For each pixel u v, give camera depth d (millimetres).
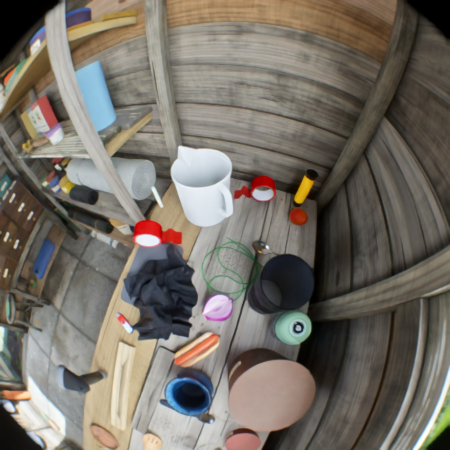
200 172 546
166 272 426
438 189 139
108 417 227
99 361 327
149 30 212
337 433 130
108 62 316
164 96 417
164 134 556
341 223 489
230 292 468
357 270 350
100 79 272
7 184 525
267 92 391
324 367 310
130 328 387
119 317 398
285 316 355
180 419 277
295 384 227
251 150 588
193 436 248
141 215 621
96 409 231
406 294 145
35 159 836
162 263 486
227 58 324
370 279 287
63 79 133
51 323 940
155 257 498
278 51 275
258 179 564
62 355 818
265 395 218
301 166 580
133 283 439
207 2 162
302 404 204
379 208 303
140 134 624
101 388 281
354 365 223
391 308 177
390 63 150
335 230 527
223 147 609
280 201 627
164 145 663
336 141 447
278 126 477
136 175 608
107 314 404
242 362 310
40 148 397
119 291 443
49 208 1163
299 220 526
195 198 435
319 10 130
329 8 112
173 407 235
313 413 233
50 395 489
